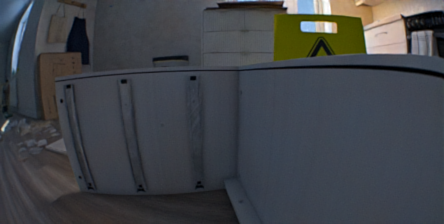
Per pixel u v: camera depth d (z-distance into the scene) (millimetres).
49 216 231
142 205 422
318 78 176
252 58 1478
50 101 1222
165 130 452
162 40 1998
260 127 344
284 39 494
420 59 61
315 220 172
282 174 260
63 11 1378
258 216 357
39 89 1109
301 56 473
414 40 571
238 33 1450
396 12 1068
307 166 199
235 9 1405
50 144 674
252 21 1412
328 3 1675
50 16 1167
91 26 2021
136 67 2113
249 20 1413
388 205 82
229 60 1505
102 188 433
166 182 480
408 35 660
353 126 132
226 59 1506
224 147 502
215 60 1521
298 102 217
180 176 487
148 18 1961
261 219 340
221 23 1448
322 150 173
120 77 396
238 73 470
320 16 453
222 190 522
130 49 2075
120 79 396
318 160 179
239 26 1434
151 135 445
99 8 2011
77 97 372
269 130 305
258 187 359
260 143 346
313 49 460
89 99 383
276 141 280
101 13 2023
